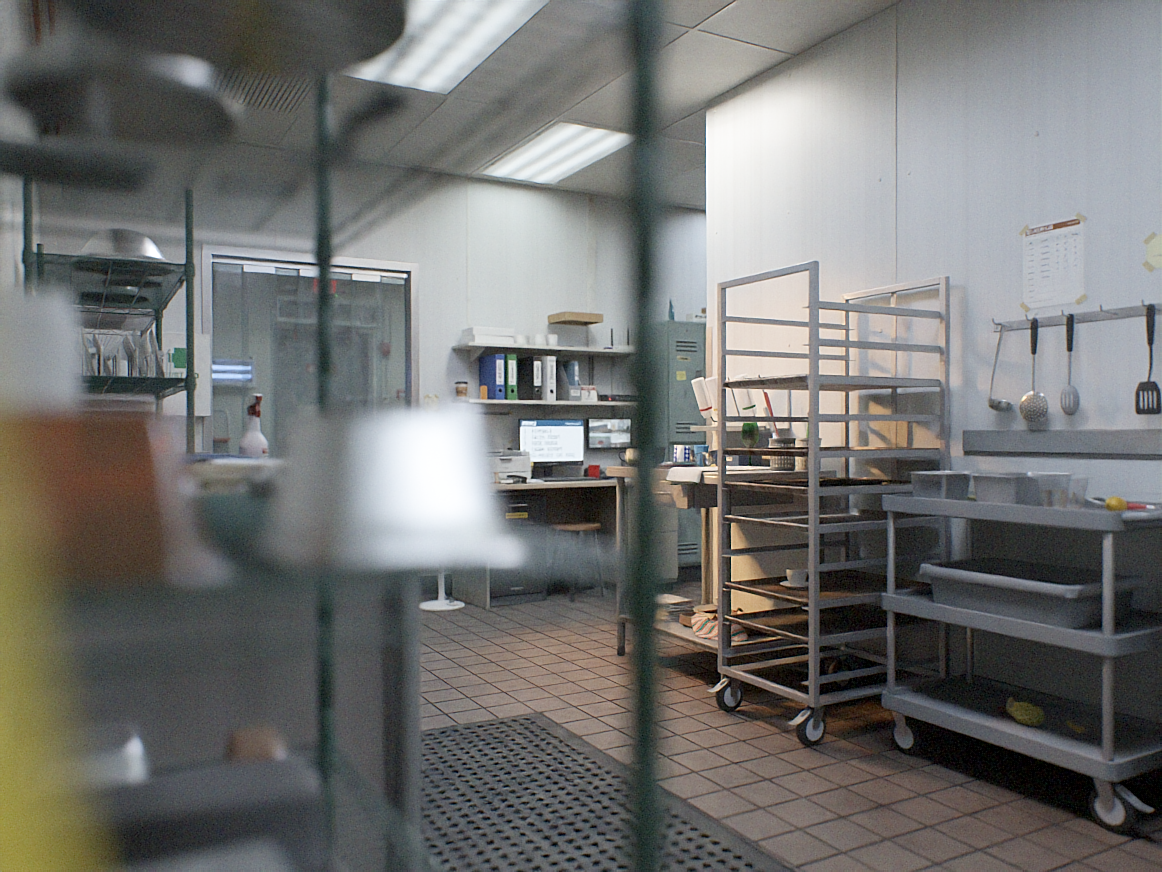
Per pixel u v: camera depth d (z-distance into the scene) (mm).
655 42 591
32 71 748
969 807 2586
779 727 3290
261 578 541
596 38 670
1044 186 3062
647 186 592
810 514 3055
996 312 3223
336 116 4887
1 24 2233
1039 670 3088
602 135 5205
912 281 3545
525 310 6242
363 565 569
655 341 594
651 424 594
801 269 3085
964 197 3336
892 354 3587
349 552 578
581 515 6411
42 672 438
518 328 6218
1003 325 3143
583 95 4591
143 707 1407
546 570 568
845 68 3845
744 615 3509
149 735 1411
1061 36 3006
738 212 4467
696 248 6932
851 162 3818
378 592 1584
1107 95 2874
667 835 2411
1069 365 2932
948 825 2470
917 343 3526
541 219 6297
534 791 2680
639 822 596
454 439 624
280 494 671
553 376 6029
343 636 507
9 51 2520
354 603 1564
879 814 2541
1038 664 3091
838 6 3637
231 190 1113
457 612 5408
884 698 3026
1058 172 3018
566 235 6392
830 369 3931
